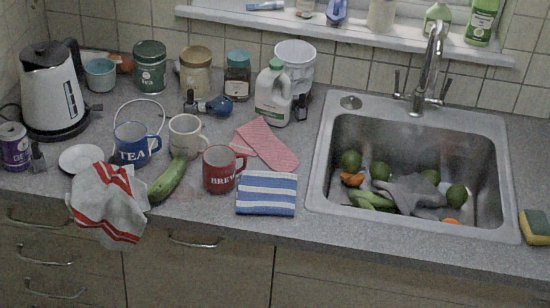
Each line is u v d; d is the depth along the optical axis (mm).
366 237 1623
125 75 2032
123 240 1673
